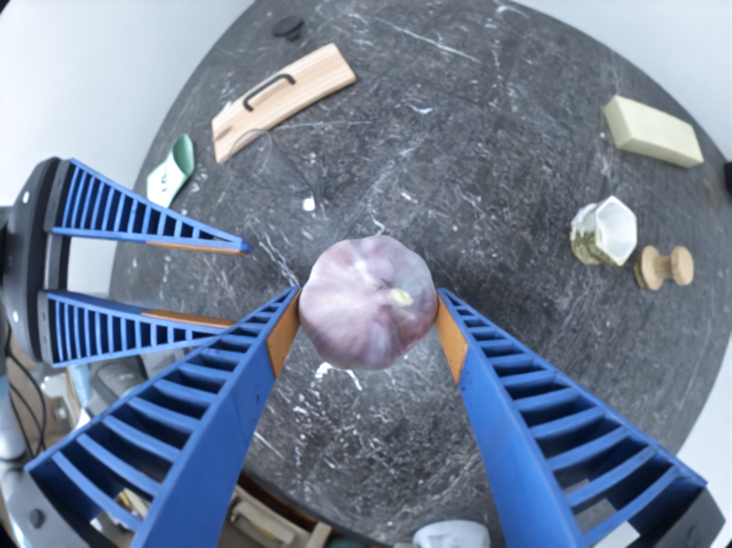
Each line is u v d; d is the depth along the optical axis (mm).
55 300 58
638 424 191
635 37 140
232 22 400
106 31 148
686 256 130
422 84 286
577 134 236
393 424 279
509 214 259
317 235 309
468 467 254
